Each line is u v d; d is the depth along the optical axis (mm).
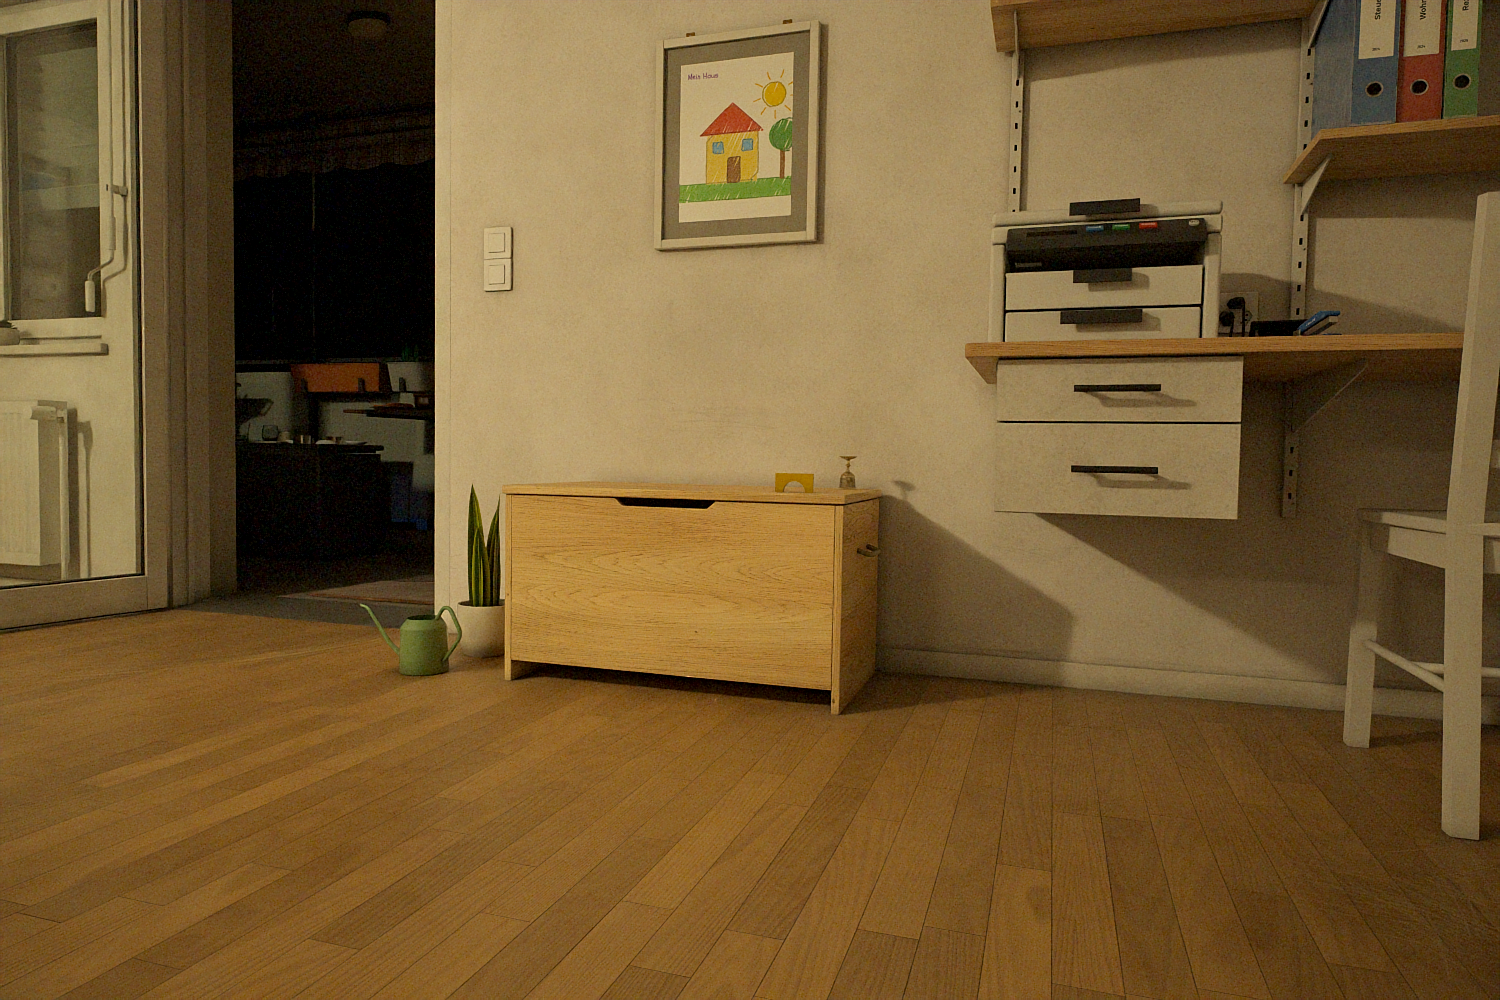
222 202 3250
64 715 1820
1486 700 1926
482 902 1092
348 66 4551
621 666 2065
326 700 1961
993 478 2228
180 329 3048
